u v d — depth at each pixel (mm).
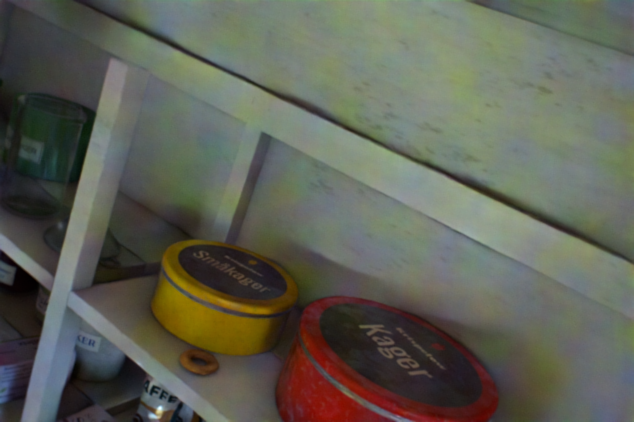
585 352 783
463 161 848
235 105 1002
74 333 839
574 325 788
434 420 623
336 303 795
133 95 740
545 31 784
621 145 748
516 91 807
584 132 768
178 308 777
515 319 826
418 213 886
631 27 566
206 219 1095
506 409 840
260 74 1014
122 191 1199
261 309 777
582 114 768
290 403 691
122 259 931
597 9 548
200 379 721
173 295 781
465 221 817
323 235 971
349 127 935
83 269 800
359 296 945
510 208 786
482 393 711
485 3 783
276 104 960
